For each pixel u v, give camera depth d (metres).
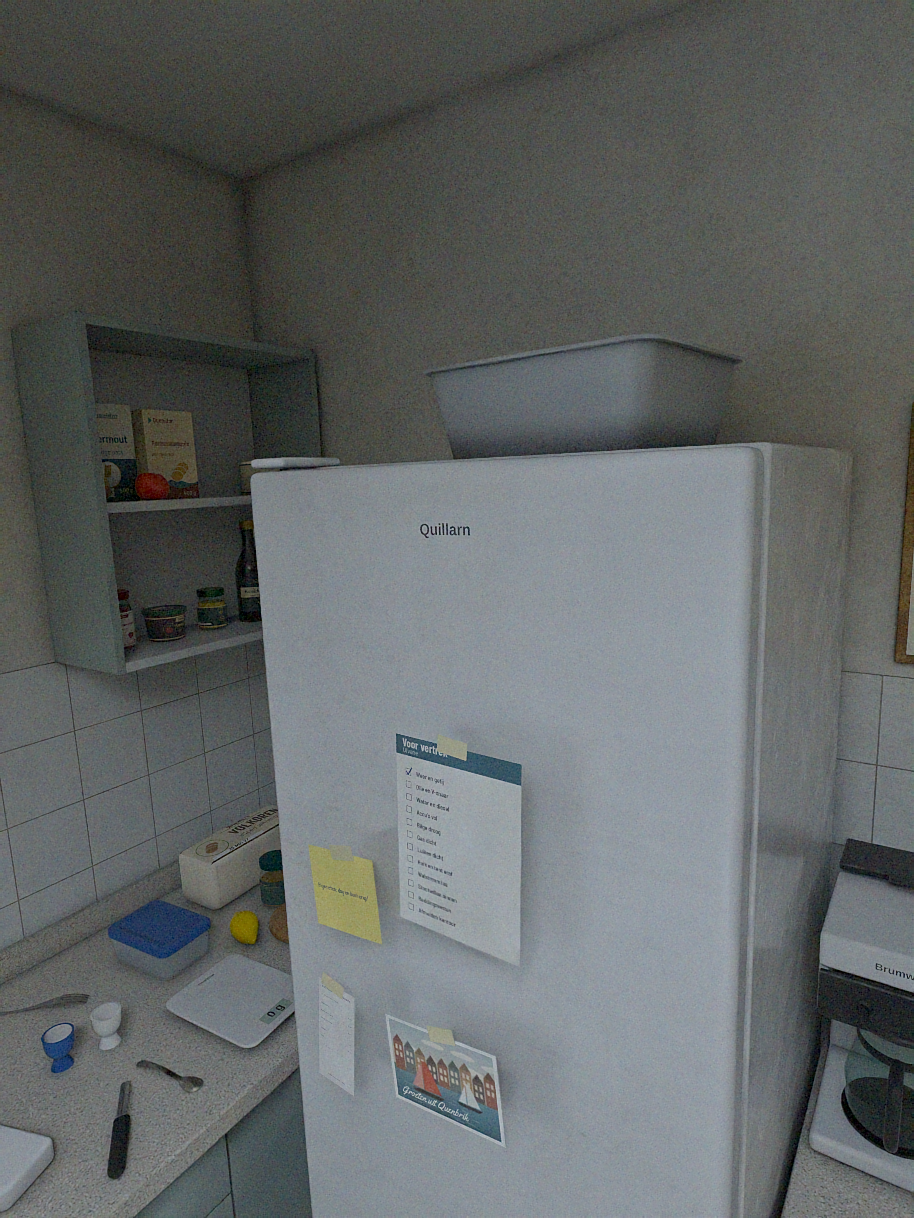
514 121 1.347
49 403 1.316
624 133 1.242
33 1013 1.319
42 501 1.386
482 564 0.736
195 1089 1.135
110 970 1.430
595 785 0.705
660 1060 0.715
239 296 1.768
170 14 1.130
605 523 0.656
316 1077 1.033
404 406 1.590
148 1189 0.997
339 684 0.878
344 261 1.617
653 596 0.642
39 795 1.452
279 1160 1.258
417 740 0.741
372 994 0.937
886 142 1.044
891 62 1.026
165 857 1.701
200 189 1.660
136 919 1.482
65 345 1.258
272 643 0.934
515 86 1.335
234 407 1.766
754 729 0.650
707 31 1.147
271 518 0.897
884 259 1.068
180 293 1.636
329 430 1.723
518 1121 0.832
